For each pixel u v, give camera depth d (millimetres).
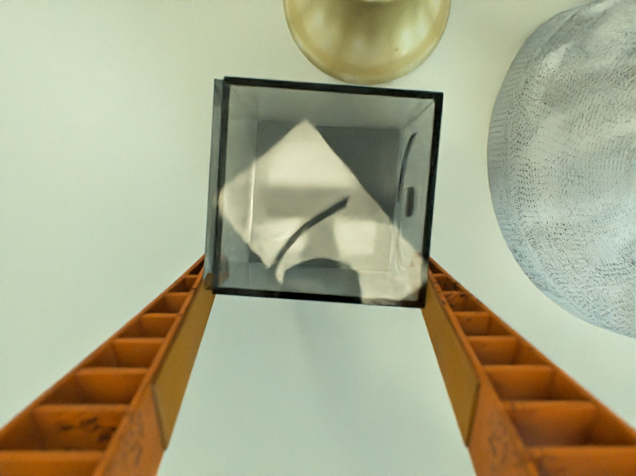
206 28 235
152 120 239
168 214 242
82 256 244
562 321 246
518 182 217
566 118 198
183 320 145
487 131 239
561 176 203
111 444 97
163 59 236
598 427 109
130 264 244
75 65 237
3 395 249
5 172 240
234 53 236
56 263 244
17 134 239
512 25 235
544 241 217
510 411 109
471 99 238
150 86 237
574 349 248
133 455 106
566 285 220
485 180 241
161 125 239
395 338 247
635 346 247
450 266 244
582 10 211
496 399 110
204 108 238
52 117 238
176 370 135
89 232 243
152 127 239
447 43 236
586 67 195
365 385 249
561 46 208
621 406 250
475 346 134
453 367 137
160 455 124
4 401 249
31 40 236
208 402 249
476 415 121
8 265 244
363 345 247
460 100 238
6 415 250
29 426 107
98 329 246
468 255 244
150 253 244
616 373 249
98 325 246
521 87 217
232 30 235
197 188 241
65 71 237
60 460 95
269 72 237
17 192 241
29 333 246
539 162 208
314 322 246
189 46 236
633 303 211
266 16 235
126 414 106
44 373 248
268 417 250
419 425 250
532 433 112
